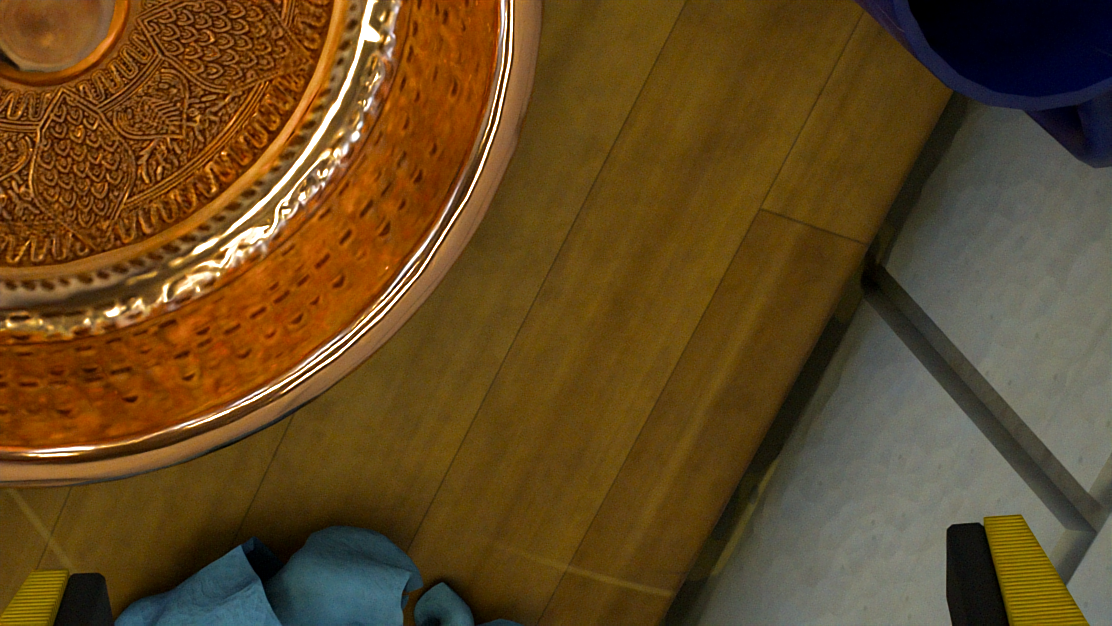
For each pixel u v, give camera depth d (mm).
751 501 669
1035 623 119
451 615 625
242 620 580
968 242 616
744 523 669
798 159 603
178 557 602
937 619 590
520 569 637
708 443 636
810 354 663
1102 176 578
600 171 587
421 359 596
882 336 637
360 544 603
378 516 615
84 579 131
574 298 602
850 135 604
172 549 600
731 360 626
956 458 599
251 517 603
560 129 578
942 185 631
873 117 604
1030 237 596
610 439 626
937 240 627
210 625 582
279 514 605
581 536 638
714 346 622
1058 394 573
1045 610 120
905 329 636
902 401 623
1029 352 585
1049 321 582
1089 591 547
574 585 645
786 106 594
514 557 634
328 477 604
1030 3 531
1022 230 599
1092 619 543
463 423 609
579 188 587
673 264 606
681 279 609
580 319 605
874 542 619
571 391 615
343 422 598
